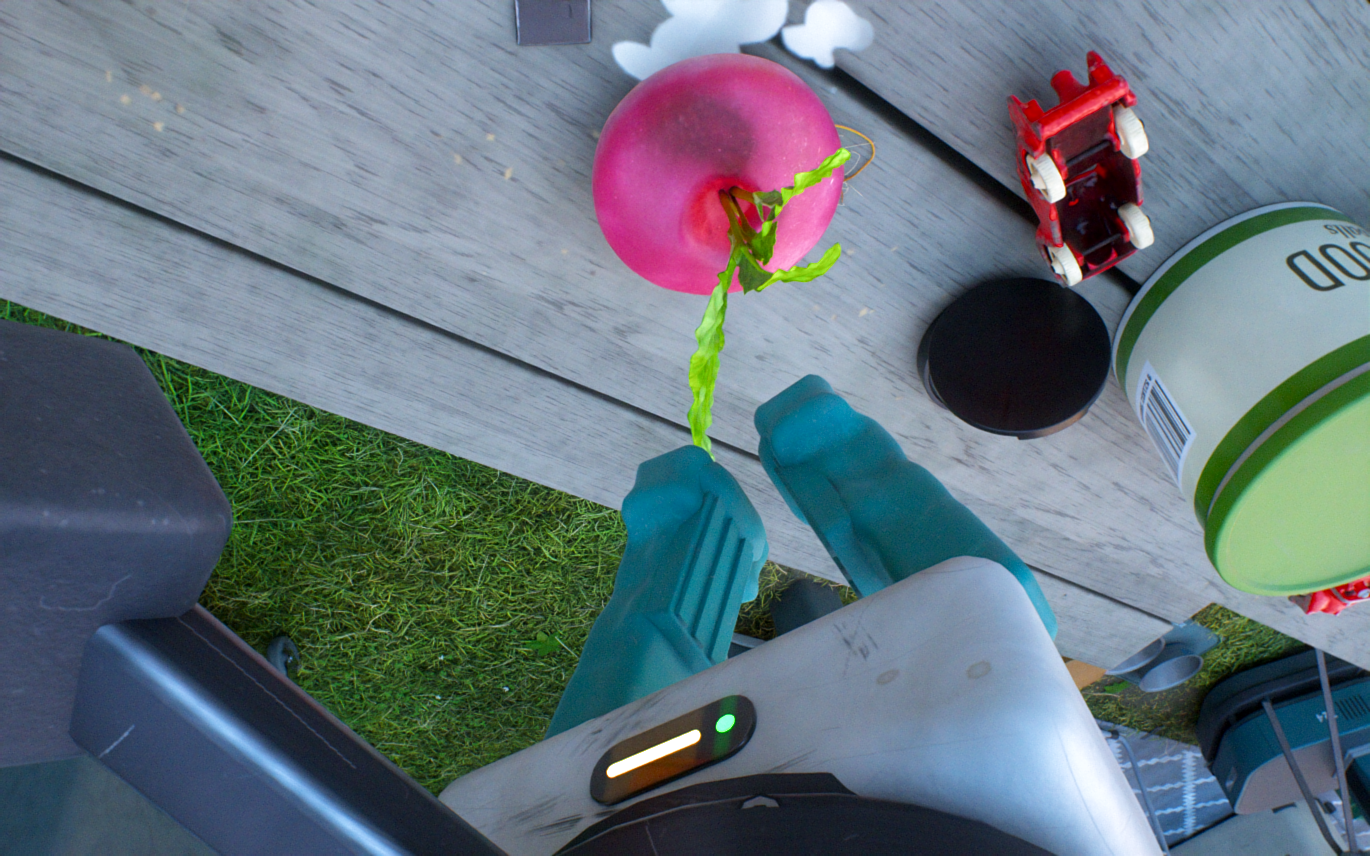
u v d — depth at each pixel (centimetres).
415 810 6.8
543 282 38.8
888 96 35.3
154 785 6.5
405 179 34.7
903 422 47.9
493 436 86.2
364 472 149.0
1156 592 124.7
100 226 66.1
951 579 9.2
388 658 184.0
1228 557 39.7
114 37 29.5
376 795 6.7
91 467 5.9
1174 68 36.1
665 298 40.3
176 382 130.3
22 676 5.9
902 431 48.4
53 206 64.4
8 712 6.0
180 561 6.2
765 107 30.2
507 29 31.5
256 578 162.5
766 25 32.6
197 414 134.6
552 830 9.5
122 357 7.2
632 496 17.2
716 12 32.0
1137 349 43.7
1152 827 330.0
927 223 39.6
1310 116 38.6
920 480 14.0
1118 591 122.8
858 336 43.4
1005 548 11.9
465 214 36.1
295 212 67.9
